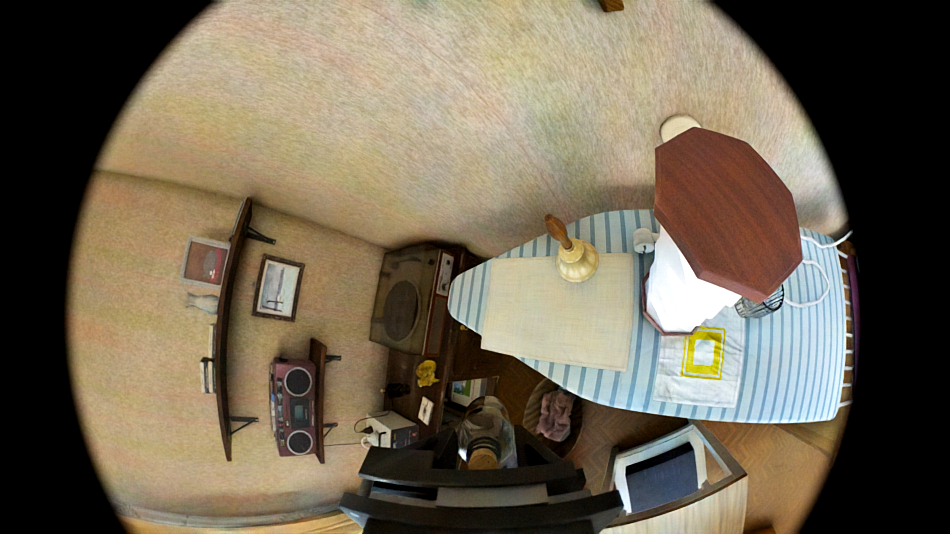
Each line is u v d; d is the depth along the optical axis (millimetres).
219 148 256
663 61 82
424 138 371
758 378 137
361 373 1071
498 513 57
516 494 65
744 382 157
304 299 836
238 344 614
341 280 965
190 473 324
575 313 376
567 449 945
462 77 222
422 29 135
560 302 396
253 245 634
